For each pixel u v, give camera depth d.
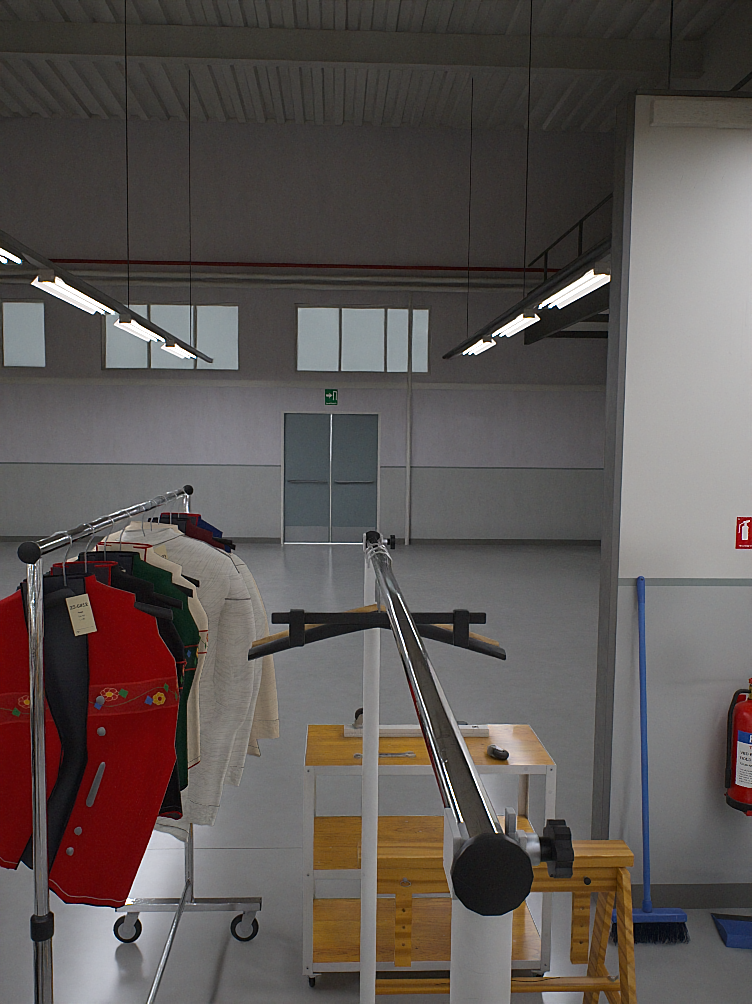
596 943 2.502
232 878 3.412
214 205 13.221
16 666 1.532
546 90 11.887
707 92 2.972
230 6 9.548
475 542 13.821
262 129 13.155
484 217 13.398
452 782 0.463
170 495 2.523
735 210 3.019
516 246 13.455
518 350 13.591
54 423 13.401
